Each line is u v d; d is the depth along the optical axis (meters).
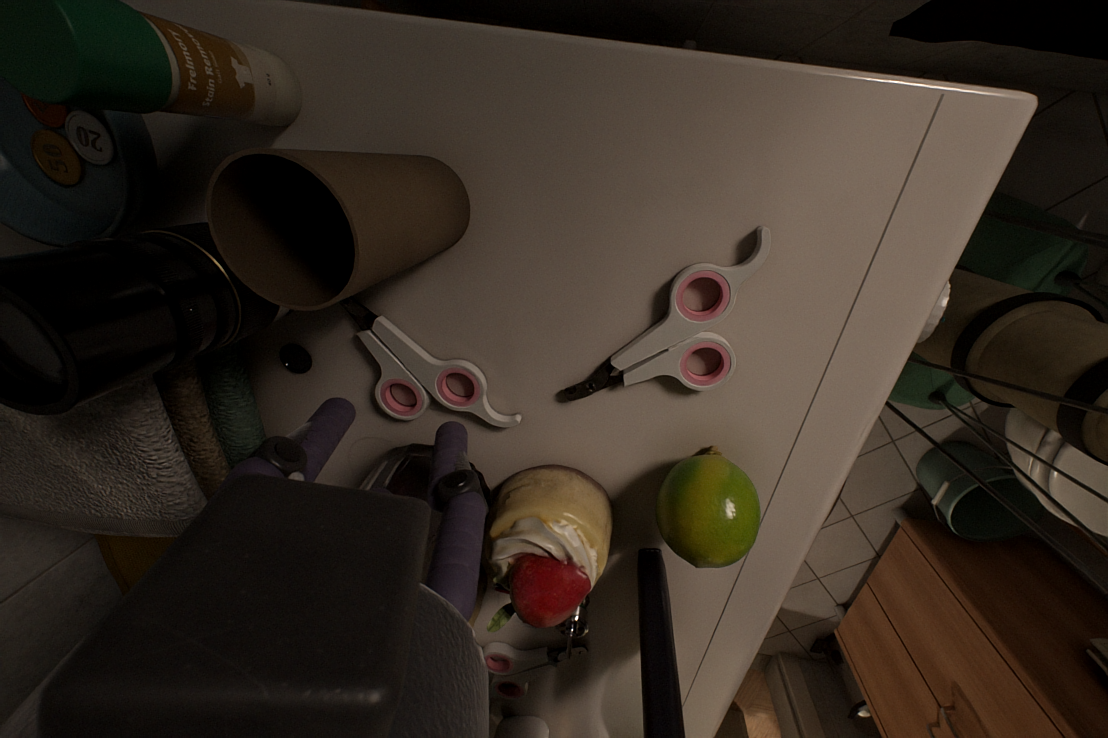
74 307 0.124
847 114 0.174
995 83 0.830
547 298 0.220
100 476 0.221
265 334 0.246
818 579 1.424
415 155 0.186
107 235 0.200
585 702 0.371
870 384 0.222
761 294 0.208
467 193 0.202
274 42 0.184
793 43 0.767
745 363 0.224
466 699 0.081
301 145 0.200
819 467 0.247
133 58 0.124
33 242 0.236
